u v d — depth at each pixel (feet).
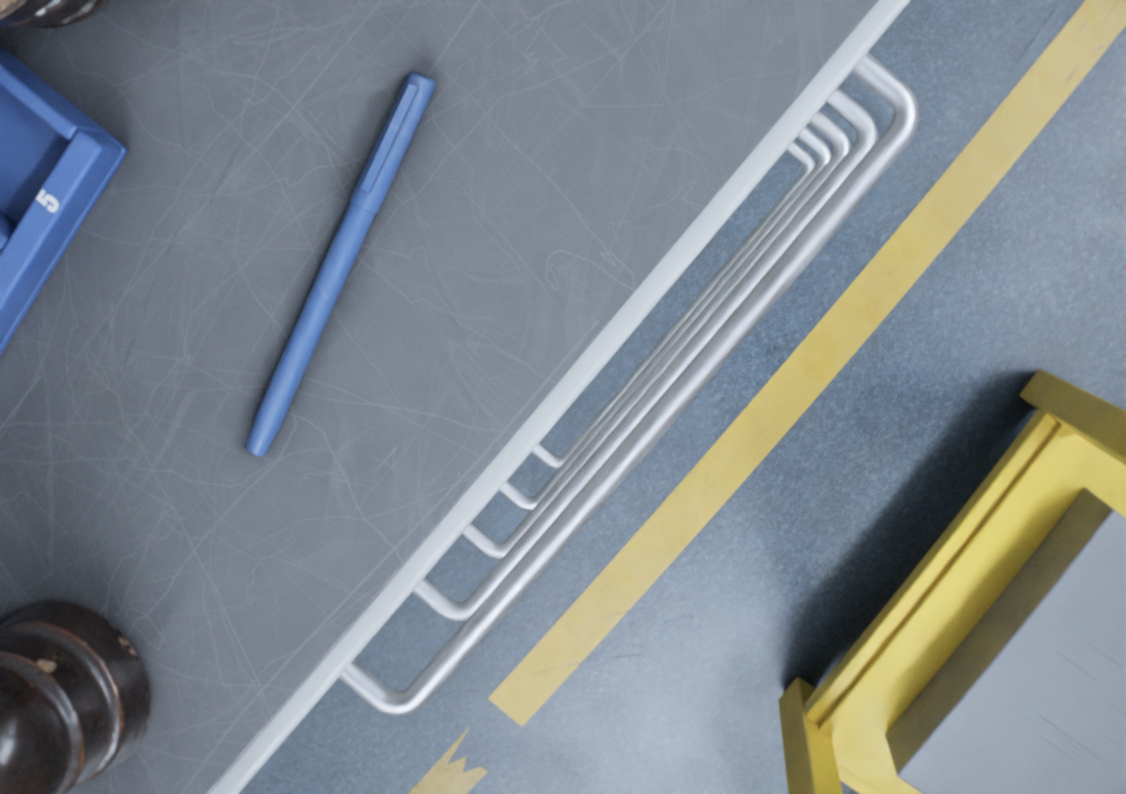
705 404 4.546
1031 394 4.215
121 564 1.516
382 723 4.775
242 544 1.495
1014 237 4.380
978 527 4.019
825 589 4.547
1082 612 3.633
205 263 1.474
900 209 4.419
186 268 1.477
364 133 1.441
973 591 3.994
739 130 1.395
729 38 1.388
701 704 4.630
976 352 4.425
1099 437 3.393
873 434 4.487
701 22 1.390
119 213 1.482
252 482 1.488
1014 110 4.344
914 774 3.726
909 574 4.509
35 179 1.474
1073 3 4.293
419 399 1.457
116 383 1.498
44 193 1.407
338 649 1.502
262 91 1.451
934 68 4.368
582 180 1.418
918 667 4.032
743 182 1.408
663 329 4.543
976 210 4.389
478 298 1.441
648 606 4.624
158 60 1.462
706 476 4.562
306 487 1.480
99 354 1.498
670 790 4.669
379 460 1.468
